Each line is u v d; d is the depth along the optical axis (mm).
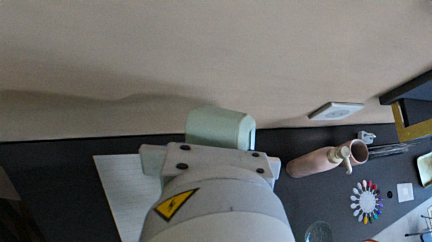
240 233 107
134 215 280
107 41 133
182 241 96
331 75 261
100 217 260
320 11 154
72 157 248
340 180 551
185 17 131
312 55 207
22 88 154
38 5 104
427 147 945
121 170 275
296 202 454
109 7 113
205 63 178
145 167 169
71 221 244
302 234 459
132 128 267
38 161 232
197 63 176
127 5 114
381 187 676
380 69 281
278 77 233
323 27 171
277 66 211
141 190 287
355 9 161
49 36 121
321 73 249
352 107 397
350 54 224
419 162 870
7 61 129
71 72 151
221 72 197
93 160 259
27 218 488
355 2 154
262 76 222
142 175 289
